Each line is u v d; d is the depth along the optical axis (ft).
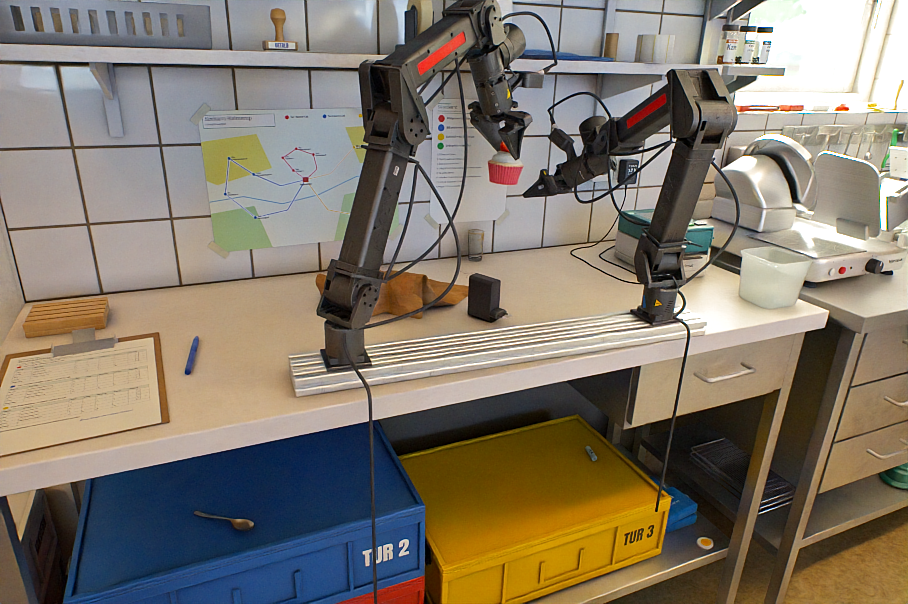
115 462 2.608
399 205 4.816
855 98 7.399
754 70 5.087
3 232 3.821
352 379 3.089
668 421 7.083
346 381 3.079
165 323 3.766
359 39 4.265
